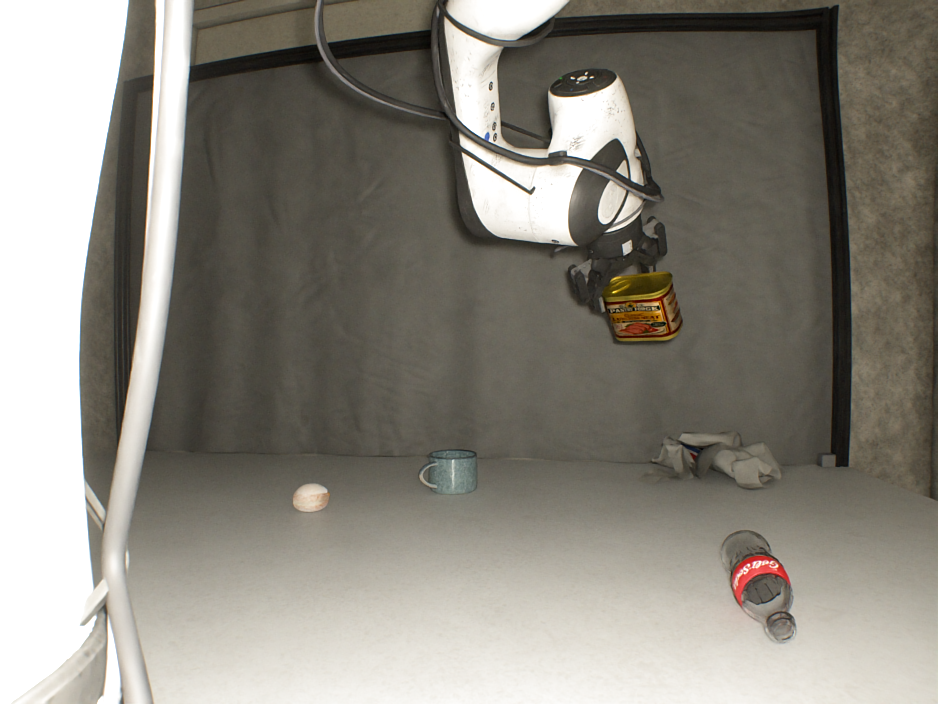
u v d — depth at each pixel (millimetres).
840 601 489
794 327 1150
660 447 1214
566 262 1231
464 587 561
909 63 1149
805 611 477
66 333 124
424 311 1293
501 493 941
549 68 1233
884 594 496
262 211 1356
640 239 705
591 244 707
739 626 462
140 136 1419
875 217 1167
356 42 1261
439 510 840
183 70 121
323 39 438
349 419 1324
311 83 1330
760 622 466
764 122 1153
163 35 118
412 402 1302
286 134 1339
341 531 745
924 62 1145
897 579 528
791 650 411
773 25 1107
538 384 1255
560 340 1237
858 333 1181
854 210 1175
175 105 122
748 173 1167
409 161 1286
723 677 384
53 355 118
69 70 98
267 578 587
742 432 1179
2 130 90
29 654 108
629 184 543
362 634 466
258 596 541
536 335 1255
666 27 1161
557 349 1239
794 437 1154
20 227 99
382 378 1305
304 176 1339
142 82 1369
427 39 1232
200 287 1391
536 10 420
